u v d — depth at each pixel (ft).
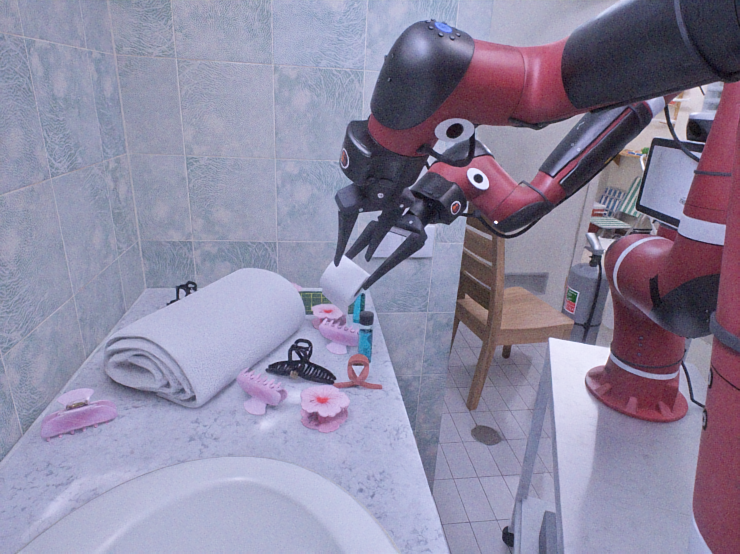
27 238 2.235
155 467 2.060
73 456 2.095
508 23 8.438
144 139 3.446
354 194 1.974
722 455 0.559
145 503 1.839
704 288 2.352
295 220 3.811
